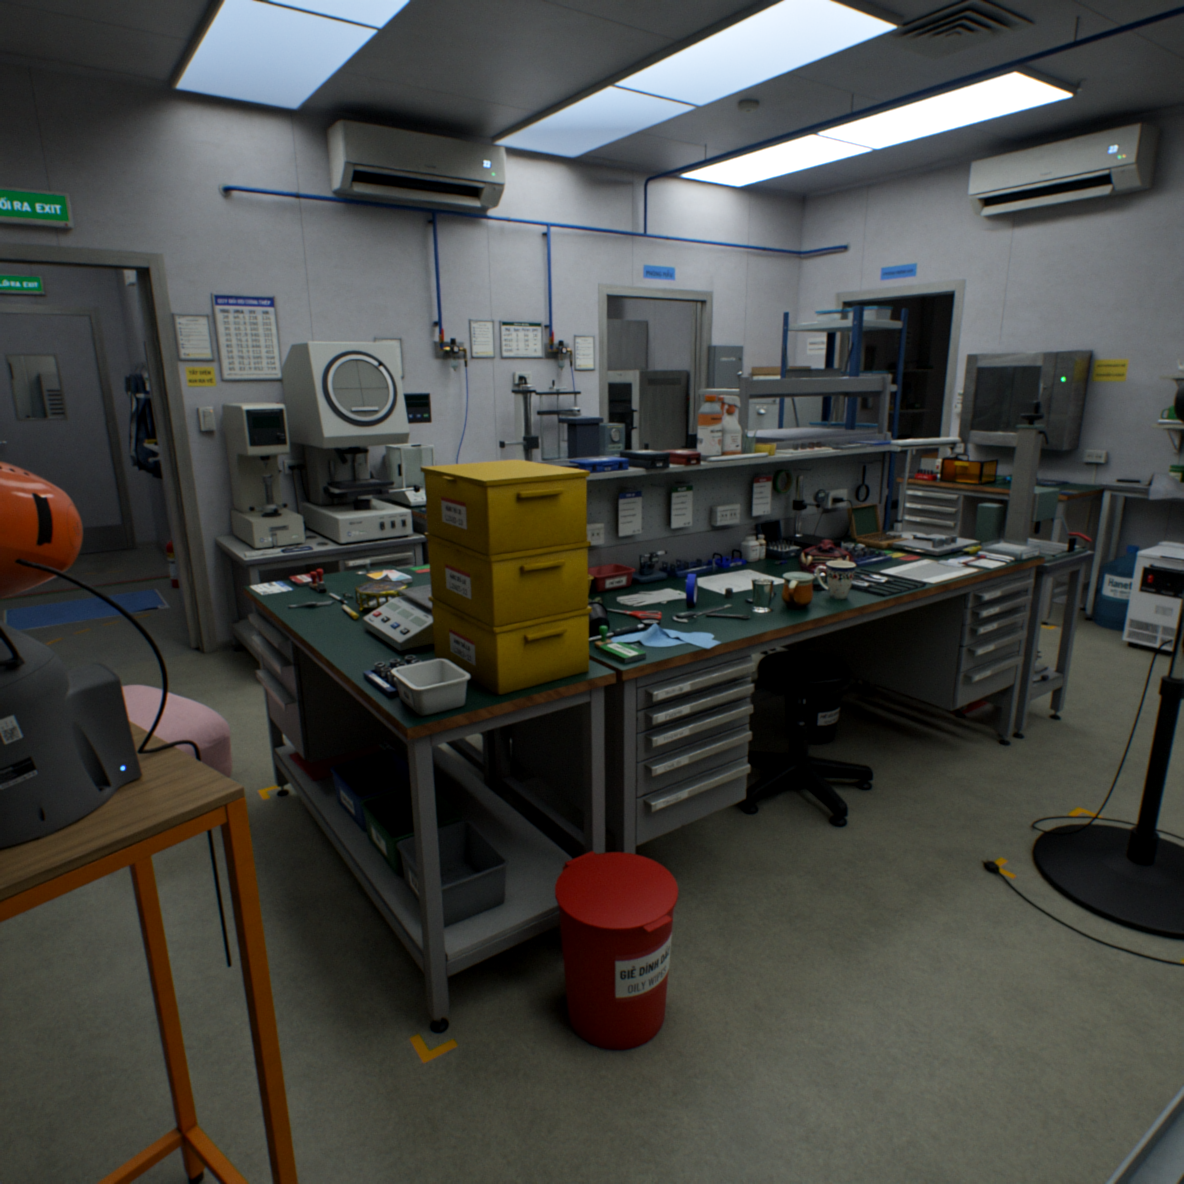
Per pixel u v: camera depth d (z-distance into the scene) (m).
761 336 6.509
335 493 4.346
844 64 3.741
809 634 2.383
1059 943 2.157
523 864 2.195
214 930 2.245
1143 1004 1.946
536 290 5.253
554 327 5.387
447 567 1.903
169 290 4.061
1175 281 4.532
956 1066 1.778
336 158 4.273
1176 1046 1.824
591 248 5.427
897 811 2.815
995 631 3.044
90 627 5.031
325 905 2.347
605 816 2.244
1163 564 4.239
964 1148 1.590
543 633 1.823
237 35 3.272
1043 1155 1.574
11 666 0.953
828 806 2.752
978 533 3.365
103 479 7.139
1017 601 3.025
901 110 4.299
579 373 5.576
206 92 3.914
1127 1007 1.938
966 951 2.131
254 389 4.387
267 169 4.204
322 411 3.977
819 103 4.276
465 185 4.701
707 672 2.149
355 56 3.584
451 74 3.810
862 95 4.159
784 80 3.936
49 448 6.863
